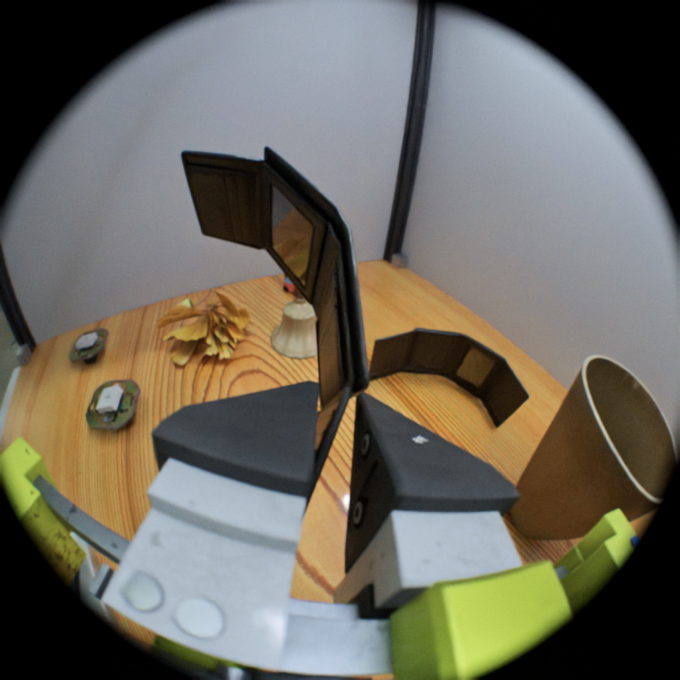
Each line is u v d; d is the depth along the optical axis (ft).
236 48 0.714
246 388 1.017
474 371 1.012
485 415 1.007
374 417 0.232
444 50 0.934
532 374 1.232
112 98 0.565
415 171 1.660
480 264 1.503
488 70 0.817
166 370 1.030
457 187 1.443
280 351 1.176
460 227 1.541
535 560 0.514
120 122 0.693
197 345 1.172
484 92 0.942
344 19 0.752
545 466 0.503
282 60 0.875
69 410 0.758
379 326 1.417
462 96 1.076
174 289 1.444
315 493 0.732
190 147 1.007
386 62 1.074
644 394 0.433
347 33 0.844
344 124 1.312
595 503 0.309
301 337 1.157
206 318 1.187
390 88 1.231
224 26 0.567
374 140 1.468
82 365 0.958
